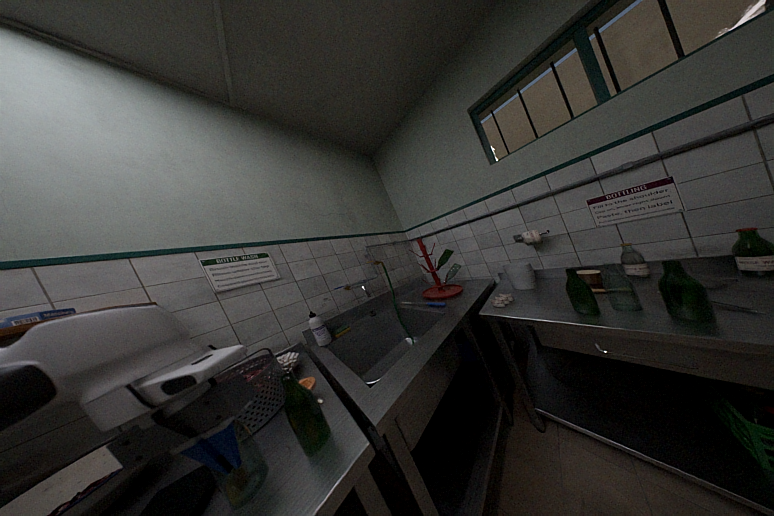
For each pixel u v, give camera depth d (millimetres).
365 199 1363
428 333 629
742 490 409
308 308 841
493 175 961
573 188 762
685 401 603
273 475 297
